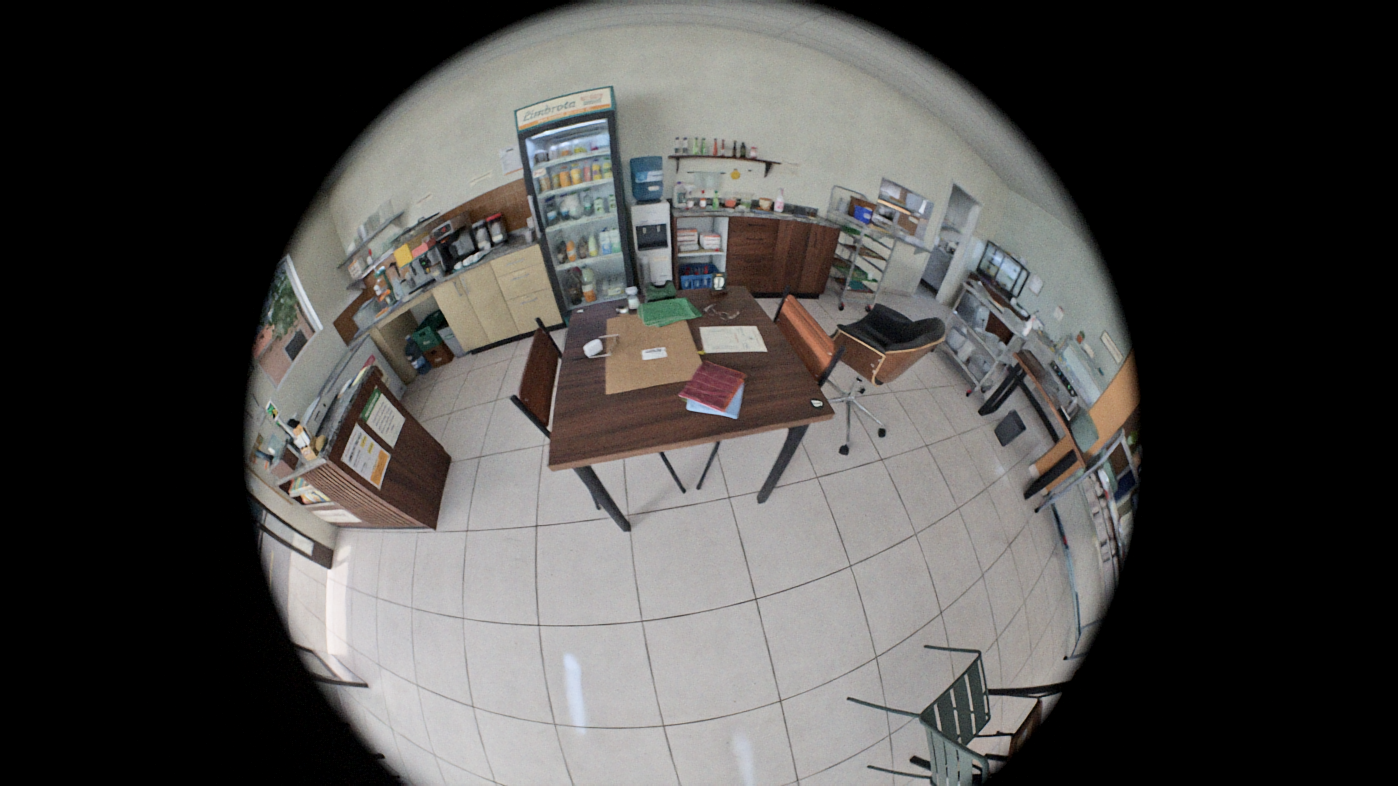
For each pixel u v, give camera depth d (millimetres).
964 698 356
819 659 902
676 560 1201
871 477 1422
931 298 3266
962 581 984
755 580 1141
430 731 414
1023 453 1464
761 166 1698
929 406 1762
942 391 1879
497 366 2028
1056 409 828
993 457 1460
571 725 707
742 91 1027
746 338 909
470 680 733
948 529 1186
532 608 1027
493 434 1607
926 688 678
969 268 2516
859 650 897
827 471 1454
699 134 1402
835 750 594
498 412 1719
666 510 1342
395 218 947
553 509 1328
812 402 746
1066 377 1162
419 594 938
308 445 377
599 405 740
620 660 927
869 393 1813
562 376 813
